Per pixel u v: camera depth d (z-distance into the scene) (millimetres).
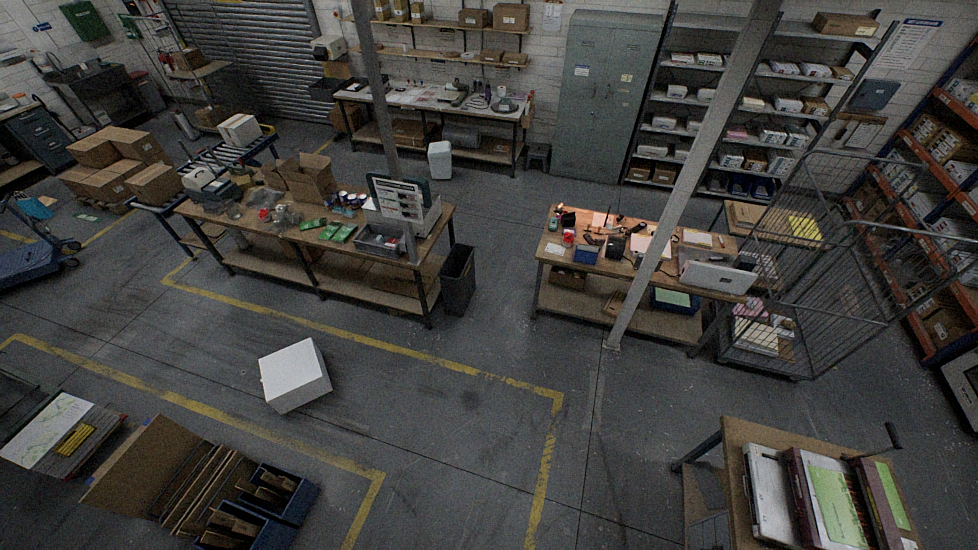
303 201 3255
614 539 2301
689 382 3004
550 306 3272
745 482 1752
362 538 2319
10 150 5130
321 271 3592
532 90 4578
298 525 2339
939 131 3447
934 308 3104
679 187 1994
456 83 4443
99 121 5702
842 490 1588
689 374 3052
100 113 5793
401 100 4764
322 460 2634
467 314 3495
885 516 1460
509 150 5105
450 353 3214
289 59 5501
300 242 2941
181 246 3872
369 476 2561
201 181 3130
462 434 2749
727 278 2446
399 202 2296
